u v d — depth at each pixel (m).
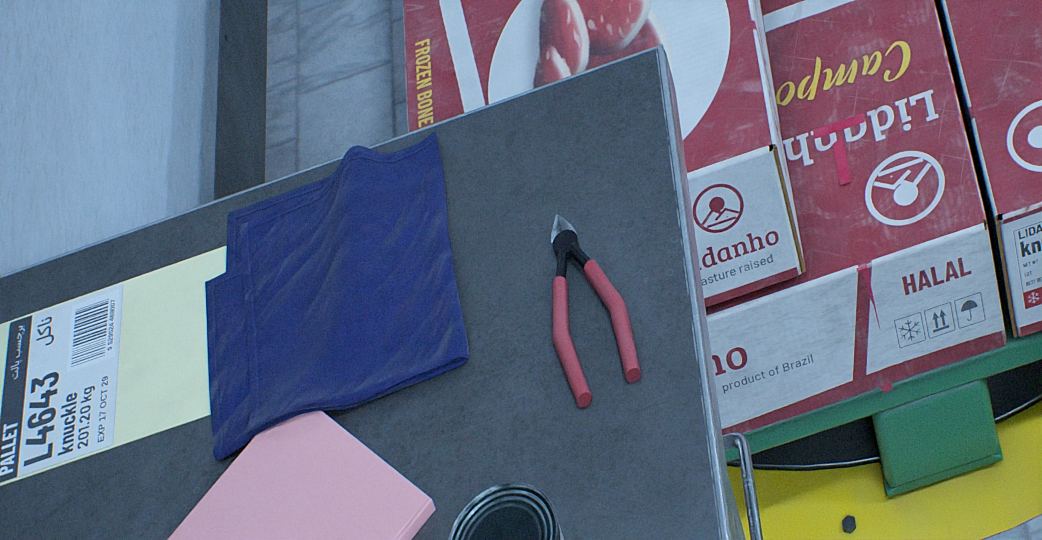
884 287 2.538
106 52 2.789
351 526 1.769
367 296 1.895
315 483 1.804
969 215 2.517
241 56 3.404
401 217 1.953
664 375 1.782
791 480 2.799
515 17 2.644
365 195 1.958
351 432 1.838
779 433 2.658
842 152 2.622
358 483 1.792
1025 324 2.597
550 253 1.889
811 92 2.689
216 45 3.286
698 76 2.508
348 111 3.433
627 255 1.864
